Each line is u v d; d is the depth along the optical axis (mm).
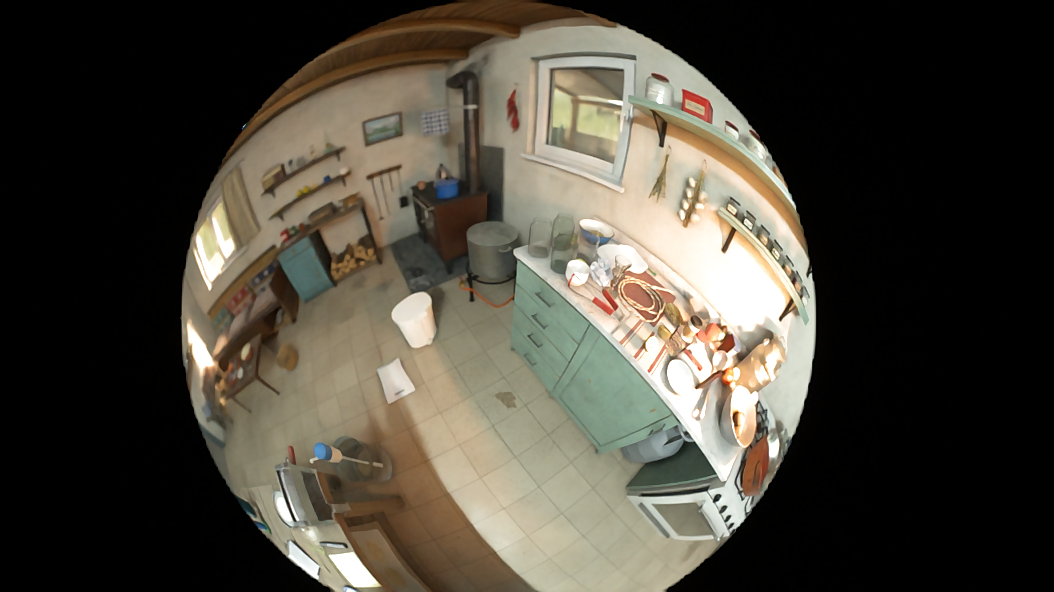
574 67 560
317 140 1082
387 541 568
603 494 929
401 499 901
